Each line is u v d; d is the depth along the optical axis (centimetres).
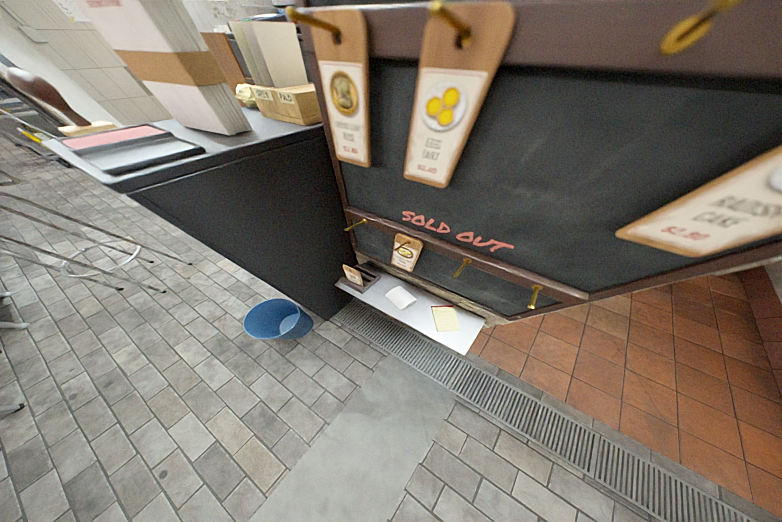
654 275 22.7
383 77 20.8
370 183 35.1
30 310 110.4
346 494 66.9
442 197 29.5
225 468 70.8
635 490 67.8
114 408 81.9
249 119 33.8
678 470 71.0
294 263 51.1
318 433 77.3
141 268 130.4
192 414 80.9
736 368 92.8
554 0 11.5
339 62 19.0
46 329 103.5
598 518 63.9
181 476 69.6
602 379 89.6
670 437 76.8
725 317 109.6
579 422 79.9
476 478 69.6
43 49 164.6
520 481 69.2
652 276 22.8
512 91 16.7
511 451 74.0
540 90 15.9
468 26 13.2
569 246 25.4
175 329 103.8
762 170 11.9
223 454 73.2
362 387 87.1
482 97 15.8
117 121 204.1
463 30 13.1
